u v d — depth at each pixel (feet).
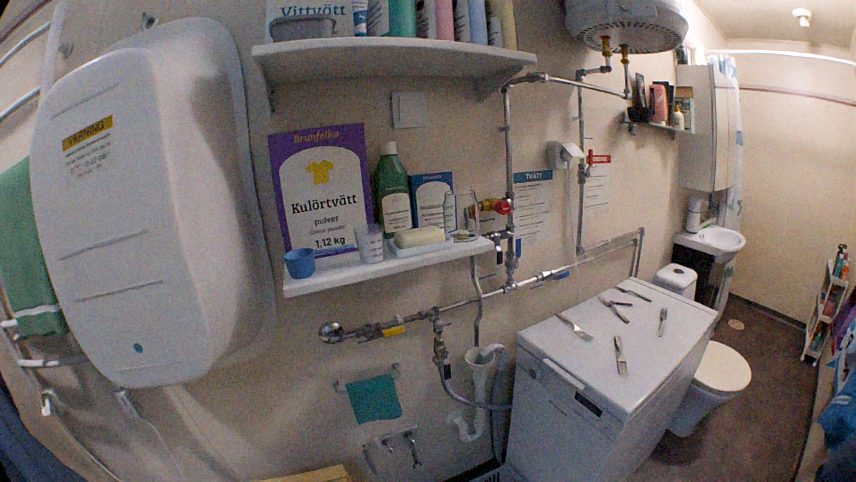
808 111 3.483
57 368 0.924
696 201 4.316
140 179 0.807
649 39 1.962
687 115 3.398
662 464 3.101
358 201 1.758
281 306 1.986
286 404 2.162
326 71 1.549
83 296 0.707
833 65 2.124
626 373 2.001
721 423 3.329
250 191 1.670
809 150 3.798
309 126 1.786
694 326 2.344
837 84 2.245
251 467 2.105
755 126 5.258
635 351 2.222
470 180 2.428
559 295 3.320
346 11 1.404
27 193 0.547
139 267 0.873
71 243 0.640
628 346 2.303
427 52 1.438
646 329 2.478
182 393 1.688
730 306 6.624
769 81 4.344
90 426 1.115
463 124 2.275
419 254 1.711
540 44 2.390
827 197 3.509
